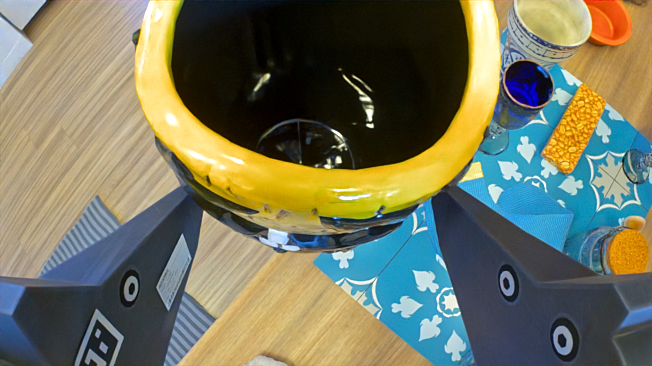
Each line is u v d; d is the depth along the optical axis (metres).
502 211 0.454
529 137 0.476
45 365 0.053
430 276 0.451
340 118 0.237
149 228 0.093
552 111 0.481
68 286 0.062
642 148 0.454
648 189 0.441
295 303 0.461
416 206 0.077
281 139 0.241
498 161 0.474
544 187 0.460
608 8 0.493
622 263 0.328
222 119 0.156
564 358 0.063
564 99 0.483
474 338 0.100
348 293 0.456
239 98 0.182
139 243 0.086
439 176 0.071
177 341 1.335
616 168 0.453
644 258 0.325
